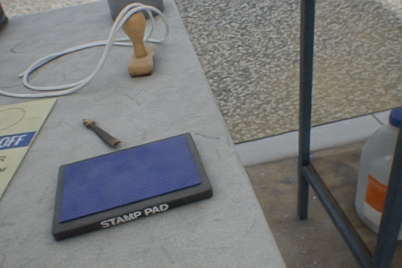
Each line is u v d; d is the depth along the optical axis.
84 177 0.300
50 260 0.252
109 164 0.310
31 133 0.387
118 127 0.379
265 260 0.229
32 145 0.373
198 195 0.273
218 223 0.259
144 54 0.476
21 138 0.382
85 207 0.272
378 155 0.725
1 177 0.332
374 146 0.734
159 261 0.239
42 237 0.270
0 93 0.482
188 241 0.249
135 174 0.295
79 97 0.446
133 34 0.454
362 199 0.813
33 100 0.456
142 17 0.450
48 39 0.643
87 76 0.493
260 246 0.238
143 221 0.269
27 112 0.427
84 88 0.464
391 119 0.685
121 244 0.255
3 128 0.404
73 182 0.297
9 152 0.363
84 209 0.270
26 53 0.600
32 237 0.271
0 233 0.279
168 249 0.246
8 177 0.330
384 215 0.644
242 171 0.301
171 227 0.261
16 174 0.337
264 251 0.235
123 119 0.390
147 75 0.468
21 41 0.654
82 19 0.715
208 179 0.282
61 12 0.779
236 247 0.240
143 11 0.649
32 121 0.408
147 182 0.285
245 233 0.248
